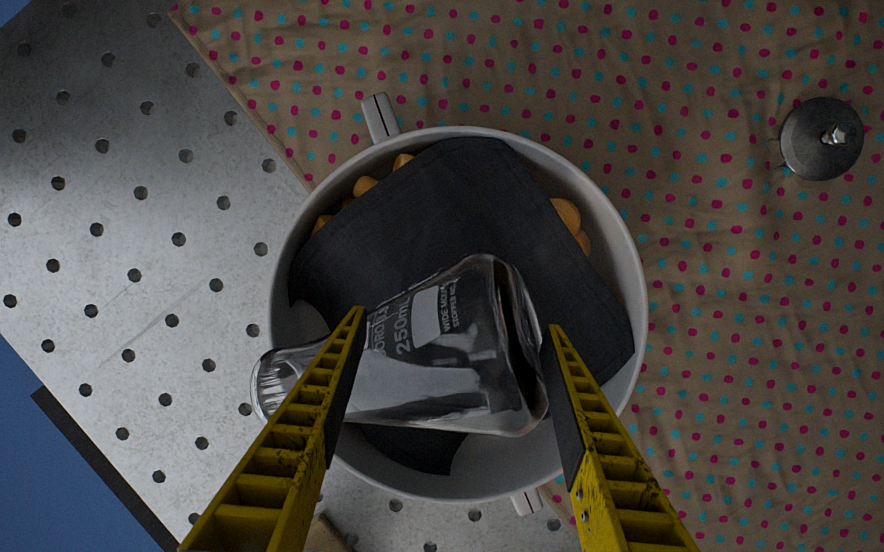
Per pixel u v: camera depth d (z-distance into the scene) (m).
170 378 0.395
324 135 0.376
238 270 0.387
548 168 0.313
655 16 0.366
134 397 0.396
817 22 0.361
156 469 0.401
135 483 0.402
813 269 0.380
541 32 0.368
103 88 0.376
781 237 0.377
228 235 0.385
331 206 0.339
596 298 0.320
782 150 0.368
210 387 0.395
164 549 1.276
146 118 0.378
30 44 0.374
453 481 0.317
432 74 0.372
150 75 0.375
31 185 0.383
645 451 0.394
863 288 0.381
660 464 0.395
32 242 0.387
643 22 0.367
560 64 0.370
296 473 0.110
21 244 0.387
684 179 0.376
